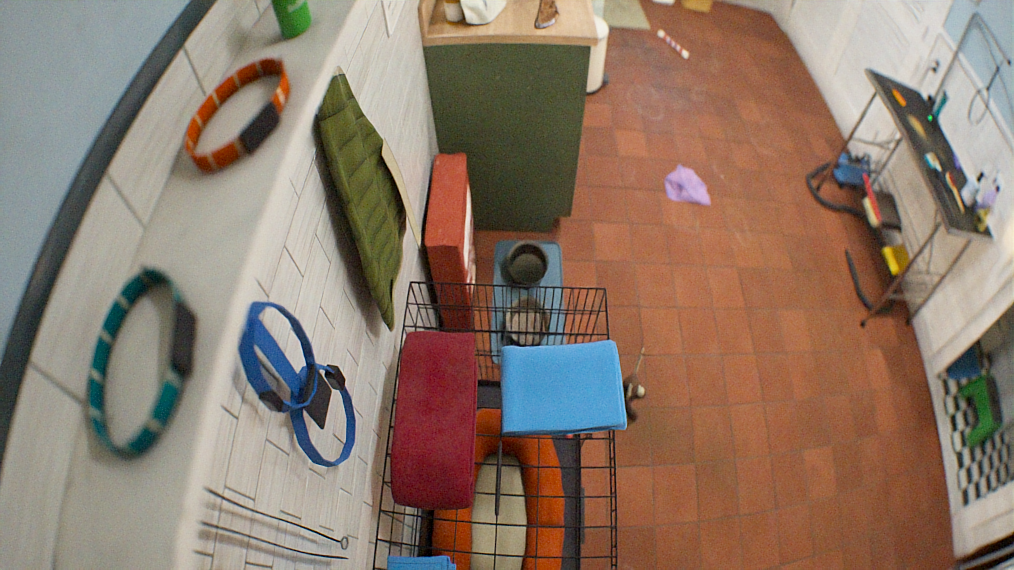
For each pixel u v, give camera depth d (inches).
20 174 6.54
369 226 33.07
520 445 57.73
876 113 76.97
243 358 17.49
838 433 57.69
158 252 11.64
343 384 28.28
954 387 54.94
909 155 64.92
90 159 9.24
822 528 50.86
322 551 27.17
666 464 60.49
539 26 52.70
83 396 9.20
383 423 42.75
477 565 53.33
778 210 81.53
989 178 38.54
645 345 70.03
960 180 44.01
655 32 114.82
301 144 14.06
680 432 62.51
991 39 31.49
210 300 10.57
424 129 58.52
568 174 70.47
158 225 12.24
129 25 10.25
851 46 83.54
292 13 15.95
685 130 93.98
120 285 11.17
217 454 16.63
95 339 9.91
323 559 27.21
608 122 95.98
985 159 39.22
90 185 9.34
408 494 35.70
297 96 14.55
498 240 82.11
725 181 86.01
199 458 8.68
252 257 11.38
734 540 53.32
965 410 51.59
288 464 23.43
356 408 35.25
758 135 92.85
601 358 42.07
